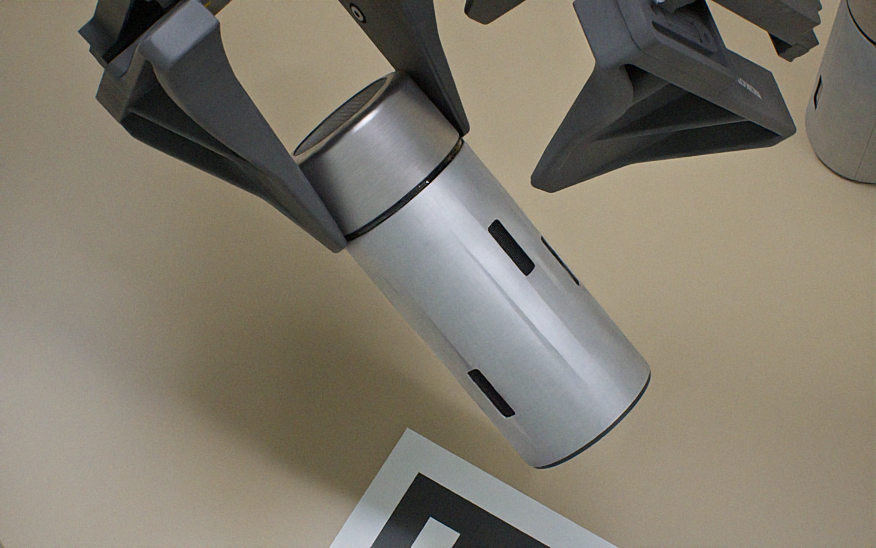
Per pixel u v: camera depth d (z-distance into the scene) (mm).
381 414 845
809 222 878
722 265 871
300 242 873
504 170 886
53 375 850
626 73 590
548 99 898
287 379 851
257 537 826
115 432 842
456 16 913
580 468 838
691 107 645
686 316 862
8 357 853
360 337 857
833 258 872
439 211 698
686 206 880
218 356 854
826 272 870
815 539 828
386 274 709
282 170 679
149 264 868
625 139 668
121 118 699
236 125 660
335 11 913
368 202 697
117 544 825
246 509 830
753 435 844
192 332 858
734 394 850
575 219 878
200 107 645
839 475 838
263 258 870
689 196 882
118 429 842
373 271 713
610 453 840
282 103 896
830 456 841
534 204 880
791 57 648
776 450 841
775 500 834
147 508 830
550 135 892
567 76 902
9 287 864
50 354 854
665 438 843
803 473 838
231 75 647
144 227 875
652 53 575
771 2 611
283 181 681
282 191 698
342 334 858
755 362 855
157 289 864
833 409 848
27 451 838
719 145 663
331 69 902
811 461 840
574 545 826
